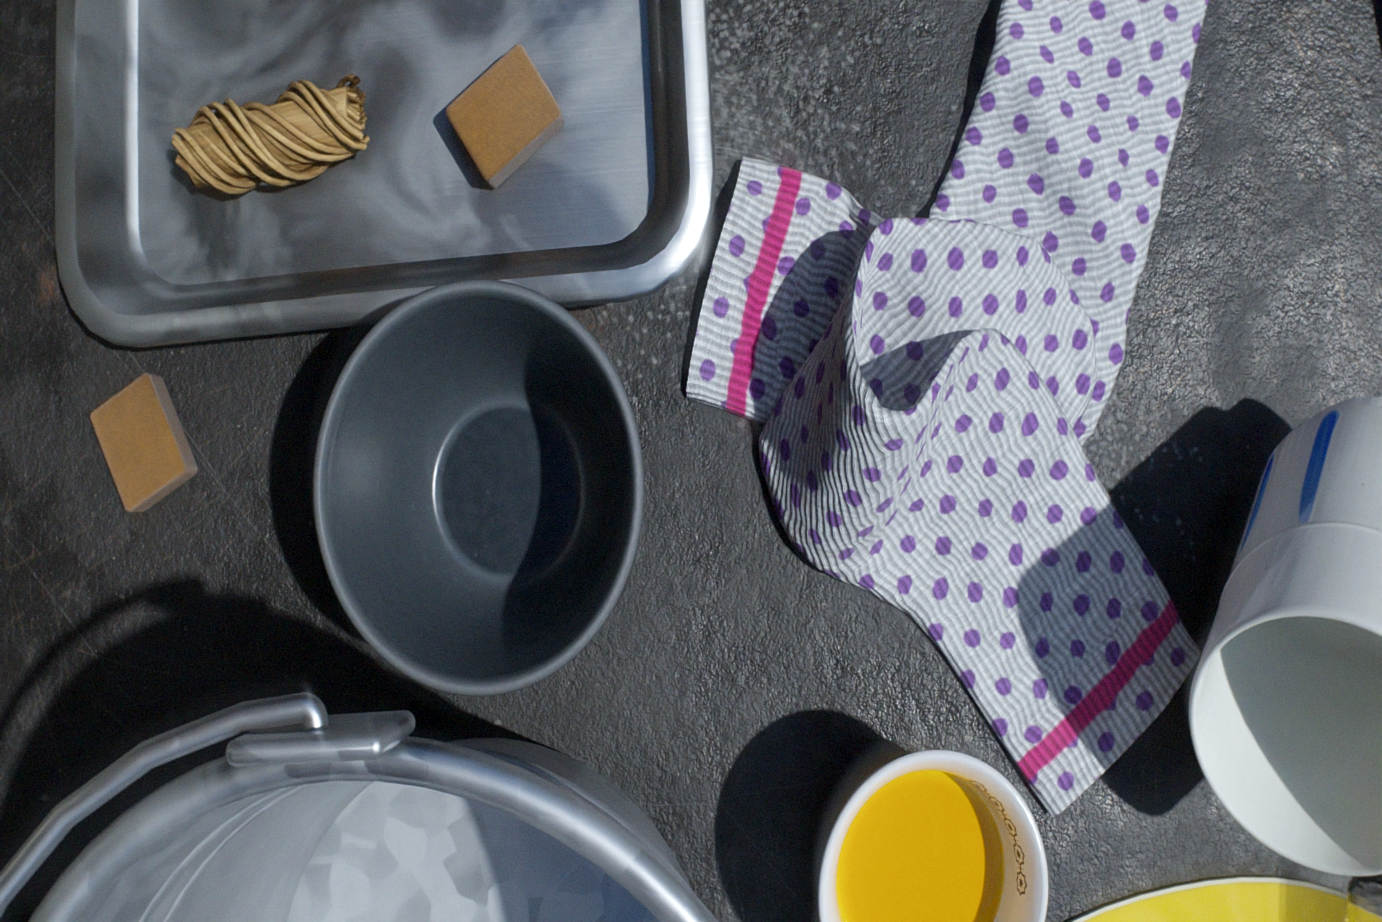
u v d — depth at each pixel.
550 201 0.415
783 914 0.414
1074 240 0.413
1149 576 0.412
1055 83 0.412
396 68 0.416
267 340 0.417
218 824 0.286
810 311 0.415
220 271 0.414
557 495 0.410
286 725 0.244
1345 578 0.320
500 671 0.353
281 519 0.416
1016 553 0.413
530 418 0.410
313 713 0.235
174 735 0.234
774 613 0.417
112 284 0.398
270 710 0.235
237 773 0.245
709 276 0.412
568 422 0.408
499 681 0.346
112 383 0.417
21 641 0.414
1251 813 0.366
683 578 0.417
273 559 0.415
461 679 0.347
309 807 0.359
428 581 0.394
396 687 0.415
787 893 0.414
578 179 0.416
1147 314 0.420
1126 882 0.415
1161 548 0.418
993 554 0.413
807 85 0.421
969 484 0.408
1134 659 0.410
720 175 0.420
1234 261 0.421
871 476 0.373
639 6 0.417
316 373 0.417
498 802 0.246
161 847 0.263
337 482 0.356
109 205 0.405
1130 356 0.420
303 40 0.416
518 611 0.397
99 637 0.414
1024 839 0.364
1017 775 0.416
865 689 0.416
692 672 0.416
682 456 0.418
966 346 0.381
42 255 0.417
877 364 0.406
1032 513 0.411
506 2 0.417
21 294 0.417
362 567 0.362
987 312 0.397
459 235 0.415
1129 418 0.419
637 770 0.415
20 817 0.412
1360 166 0.422
